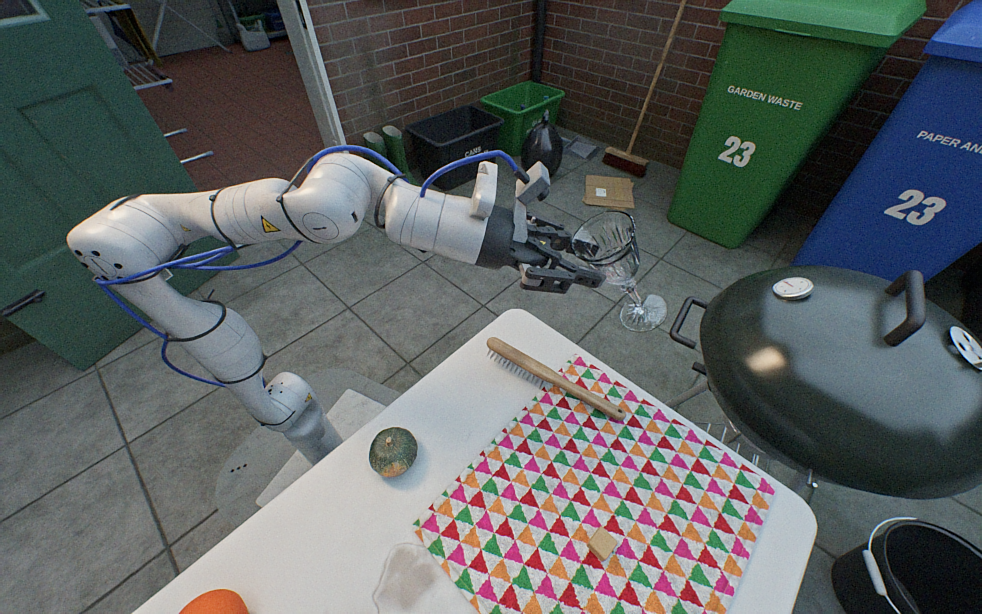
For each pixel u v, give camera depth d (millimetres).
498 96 2785
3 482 1251
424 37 2231
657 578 490
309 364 1566
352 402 1112
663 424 632
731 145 1777
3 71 1131
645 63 2472
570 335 1671
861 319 627
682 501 552
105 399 1456
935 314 642
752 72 1571
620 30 2471
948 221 1416
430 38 2262
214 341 595
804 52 1427
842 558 1070
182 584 489
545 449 603
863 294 664
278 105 3482
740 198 1878
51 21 1187
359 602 477
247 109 3416
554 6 2682
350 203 396
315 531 530
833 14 1323
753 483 569
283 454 1018
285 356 1593
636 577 491
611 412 624
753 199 1837
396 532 529
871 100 1864
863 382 579
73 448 1328
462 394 675
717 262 2004
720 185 1912
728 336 720
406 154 2563
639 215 2297
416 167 2681
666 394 1474
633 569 497
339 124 2128
